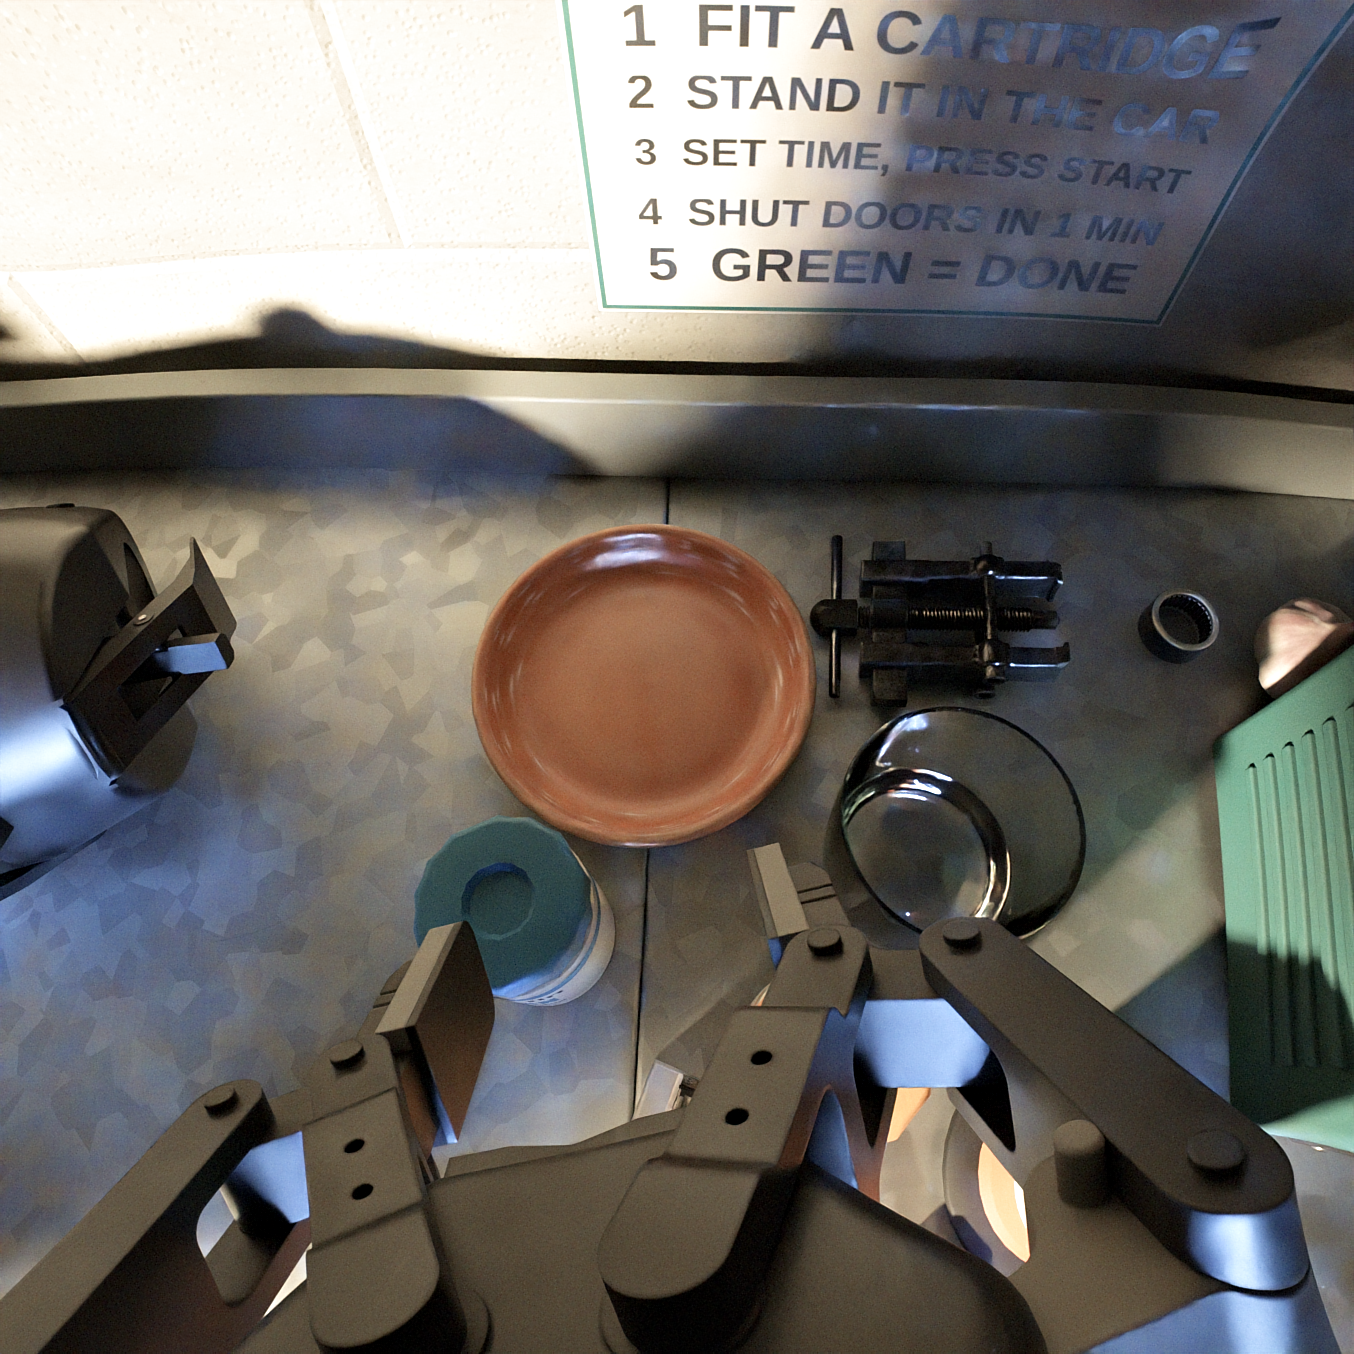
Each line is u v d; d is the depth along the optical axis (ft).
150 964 1.211
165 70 0.969
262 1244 0.374
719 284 1.241
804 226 1.146
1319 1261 1.038
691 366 1.427
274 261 1.253
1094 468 1.464
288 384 1.378
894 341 1.363
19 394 1.395
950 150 1.031
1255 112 0.941
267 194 1.141
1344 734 0.959
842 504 1.503
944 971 0.364
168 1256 0.314
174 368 1.465
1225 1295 0.221
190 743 1.221
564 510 1.508
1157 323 1.263
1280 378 1.375
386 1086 0.378
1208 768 1.303
